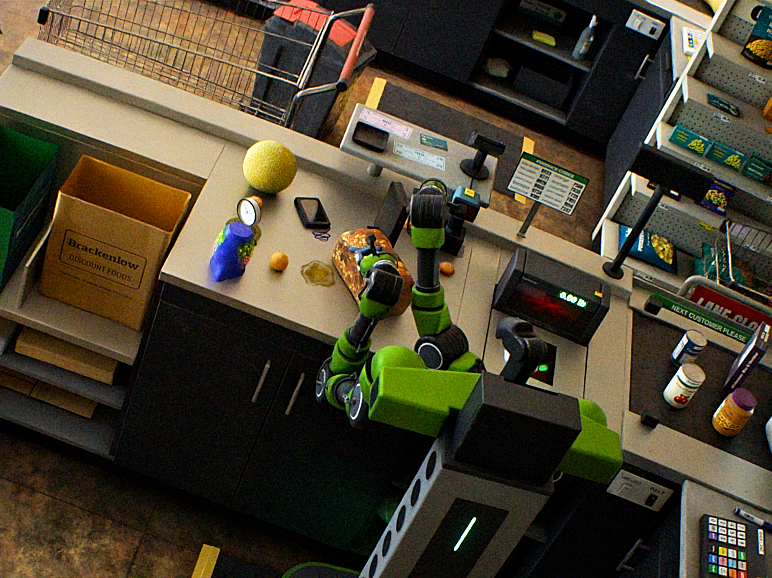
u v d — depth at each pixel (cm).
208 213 344.6
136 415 362.7
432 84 596.7
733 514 331.1
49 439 386.6
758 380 373.7
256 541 391.0
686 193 352.0
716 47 458.9
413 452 374.0
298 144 372.0
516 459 265.5
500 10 557.2
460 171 365.3
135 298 346.7
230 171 359.7
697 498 330.6
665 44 536.9
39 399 384.1
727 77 482.3
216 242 326.1
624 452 333.0
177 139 362.4
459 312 349.2
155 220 349.9
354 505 369.2
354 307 337.2
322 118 519.8
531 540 385.7
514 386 260.2
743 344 381.2
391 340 333.2
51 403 384.5
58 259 342.5
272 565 387.0
